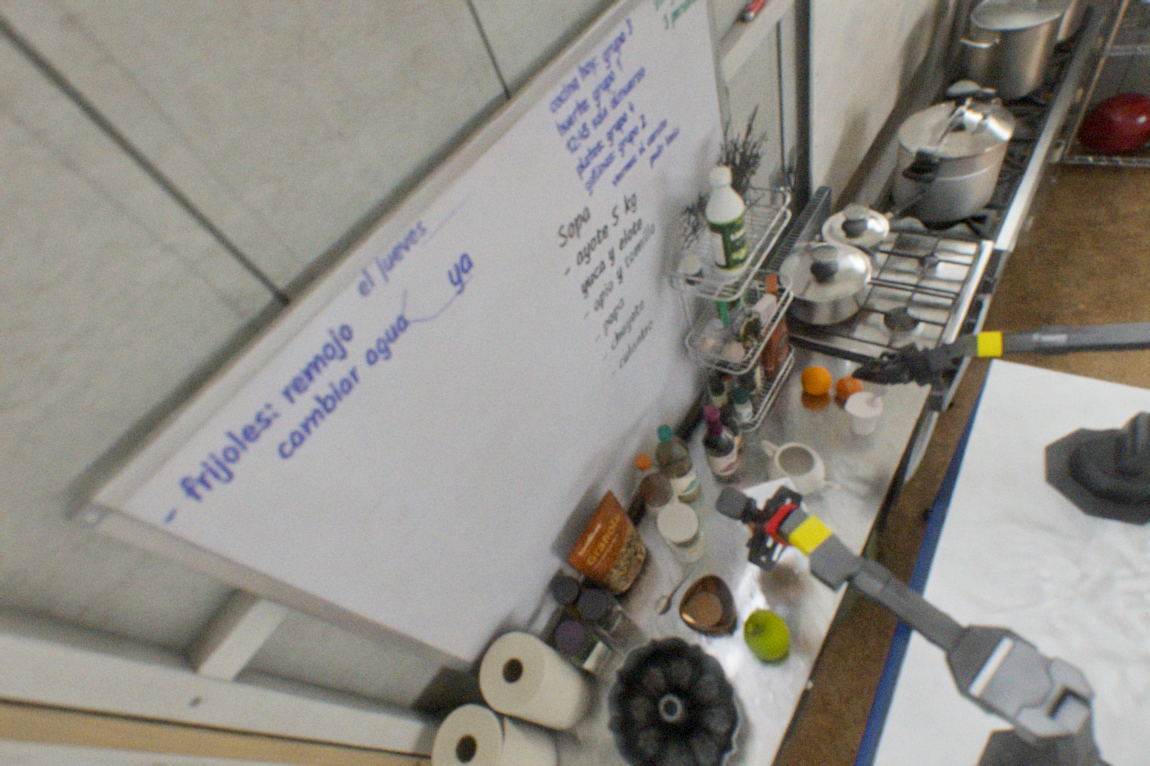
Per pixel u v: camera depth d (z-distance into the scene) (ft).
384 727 2.965
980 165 5.098
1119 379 6.837
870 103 6.321
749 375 4.430
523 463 3.153
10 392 1.522
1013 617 3.297
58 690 1.691
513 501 3.189
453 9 2.200
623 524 3.929
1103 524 3.435
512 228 2.530
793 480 4.091
